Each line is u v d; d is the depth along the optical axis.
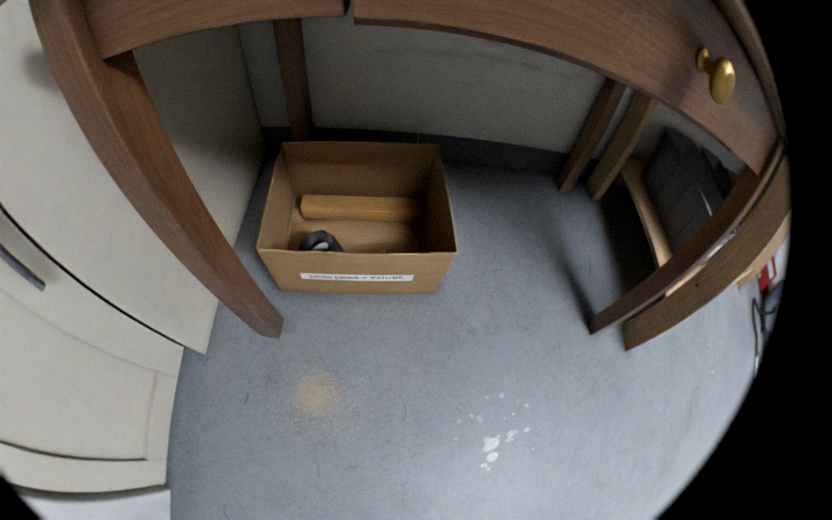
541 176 0.892
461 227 0.789
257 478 0.414
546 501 0.290
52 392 0.161
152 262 0.431
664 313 0.380
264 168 0.935
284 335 0.633
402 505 0.371
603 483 0.249
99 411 0.236
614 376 0.464
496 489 0.360
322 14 0.121
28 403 0.109
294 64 0.641
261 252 0.546
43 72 0.169
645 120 0.525
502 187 0.867
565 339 0.569
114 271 0.334
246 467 0.430
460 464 0.424
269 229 0.621
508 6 0.098
